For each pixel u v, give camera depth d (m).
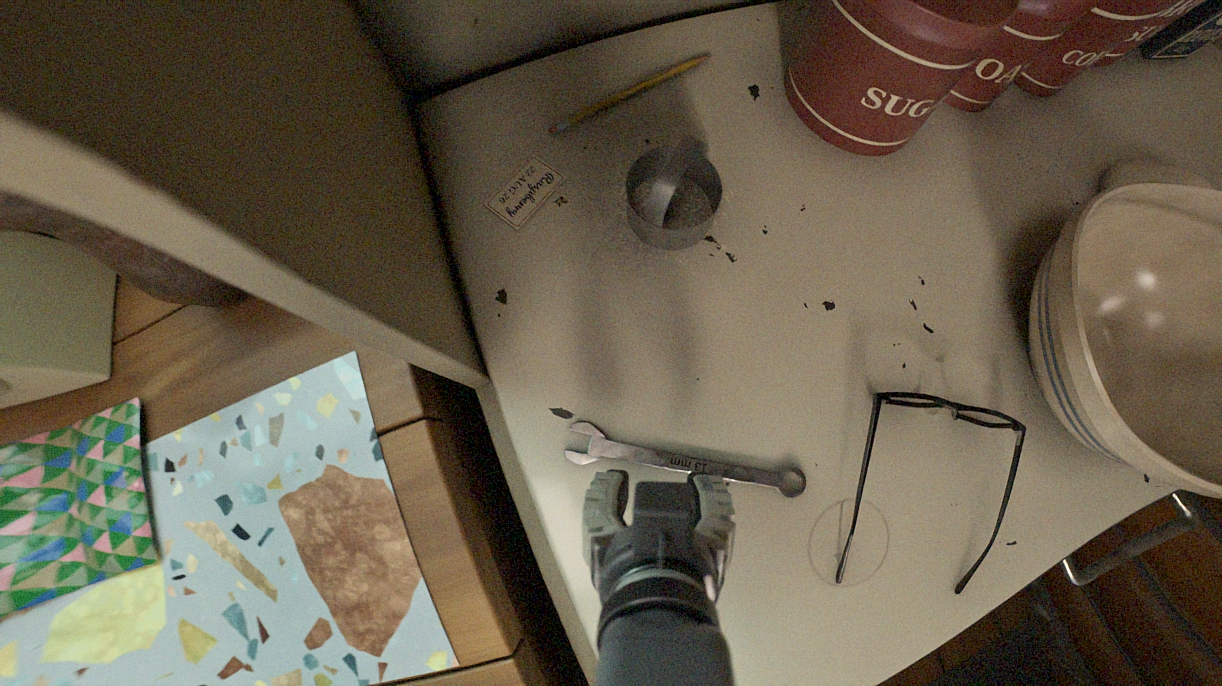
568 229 0.370
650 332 0.350
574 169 0.383
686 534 0.169
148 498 0.275
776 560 0.309
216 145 0.104
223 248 0.106
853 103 0.333
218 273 0.114
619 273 0.361
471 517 0.299
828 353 0.344
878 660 0.286
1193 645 0.695
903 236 0.366
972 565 0.300
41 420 0.292
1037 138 0.396
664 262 0.363
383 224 0.239
